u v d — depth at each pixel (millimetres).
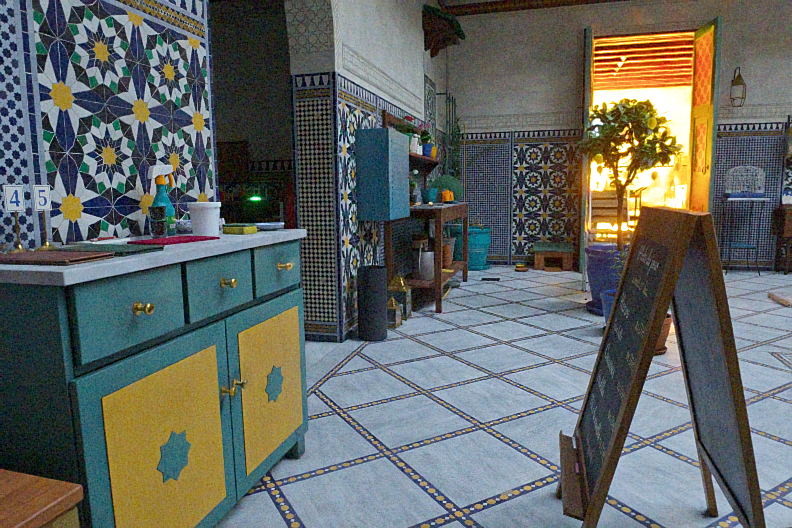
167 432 1230
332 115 3297
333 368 2993
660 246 1225
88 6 1480
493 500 1689
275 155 5743
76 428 999
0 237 1255
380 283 3488
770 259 6155
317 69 3286
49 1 1360
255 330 1606
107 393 1057
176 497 1264
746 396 2479
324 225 3412
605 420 1321
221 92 5816
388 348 3361
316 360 3139
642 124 3802
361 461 1952
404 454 2000
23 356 1006
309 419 2321
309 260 3475
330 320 3493
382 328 3536
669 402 2433
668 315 3184
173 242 1401
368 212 3679
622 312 1460
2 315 1007
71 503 897
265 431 1677
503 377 2807
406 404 2471
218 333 1425
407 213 4111
